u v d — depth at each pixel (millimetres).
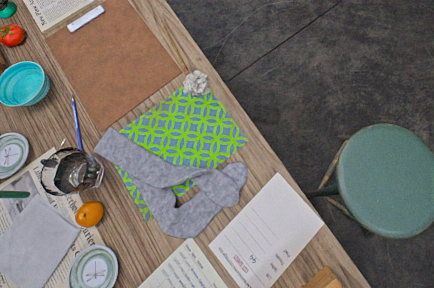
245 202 768
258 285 703
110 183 784
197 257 724
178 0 1974
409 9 1950
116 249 730
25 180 786
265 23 1912
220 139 823
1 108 856
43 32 936
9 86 836
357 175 1031
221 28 1899
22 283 701
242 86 1761
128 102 859
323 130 1668
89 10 973
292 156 1618
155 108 854
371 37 1877
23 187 780
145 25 950
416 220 981
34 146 818
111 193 775
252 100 1730
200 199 762
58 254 716
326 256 725
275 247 731
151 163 785
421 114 1701
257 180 787
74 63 903
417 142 1071
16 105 789
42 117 847
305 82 1770
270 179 788
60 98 866
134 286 703
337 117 1695
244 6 1958
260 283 705
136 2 984
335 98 1735
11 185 782
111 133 820
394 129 1088
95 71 893
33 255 721
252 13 1939
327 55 1832
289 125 1678
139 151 796
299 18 1926
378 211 991
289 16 1931
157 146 816
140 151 796
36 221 748
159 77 887
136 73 891
